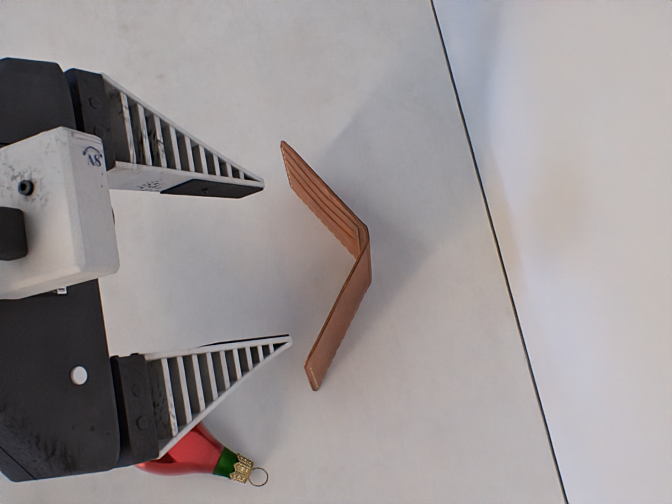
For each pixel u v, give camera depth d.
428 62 0.491
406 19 0.504
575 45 0.266
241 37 0.507
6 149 0.207
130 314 0.443
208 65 0.501
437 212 0.453
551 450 0.402
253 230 0.457
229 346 0.332
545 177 0.328
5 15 0.526
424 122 0.475
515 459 0.401
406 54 0.494
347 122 0.479
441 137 0.471
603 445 0.316
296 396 0.420
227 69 0.499
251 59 0.500
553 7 0.281
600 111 0.254
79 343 0.266
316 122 0.480
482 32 0.391
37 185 0.202
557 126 0.301
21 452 0.253
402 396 0.416
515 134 0.364
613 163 0.251
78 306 0.269
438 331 0.428
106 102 0.305
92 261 0.199
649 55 0.212
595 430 0.323
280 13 0.512
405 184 0.461
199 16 0.515
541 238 0.352
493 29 0.369
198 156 0.345
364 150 0.471
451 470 0.401
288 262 0.448
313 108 0.484
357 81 0.489
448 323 0.429
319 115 0.482
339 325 0.404
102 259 0.203
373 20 0.505
